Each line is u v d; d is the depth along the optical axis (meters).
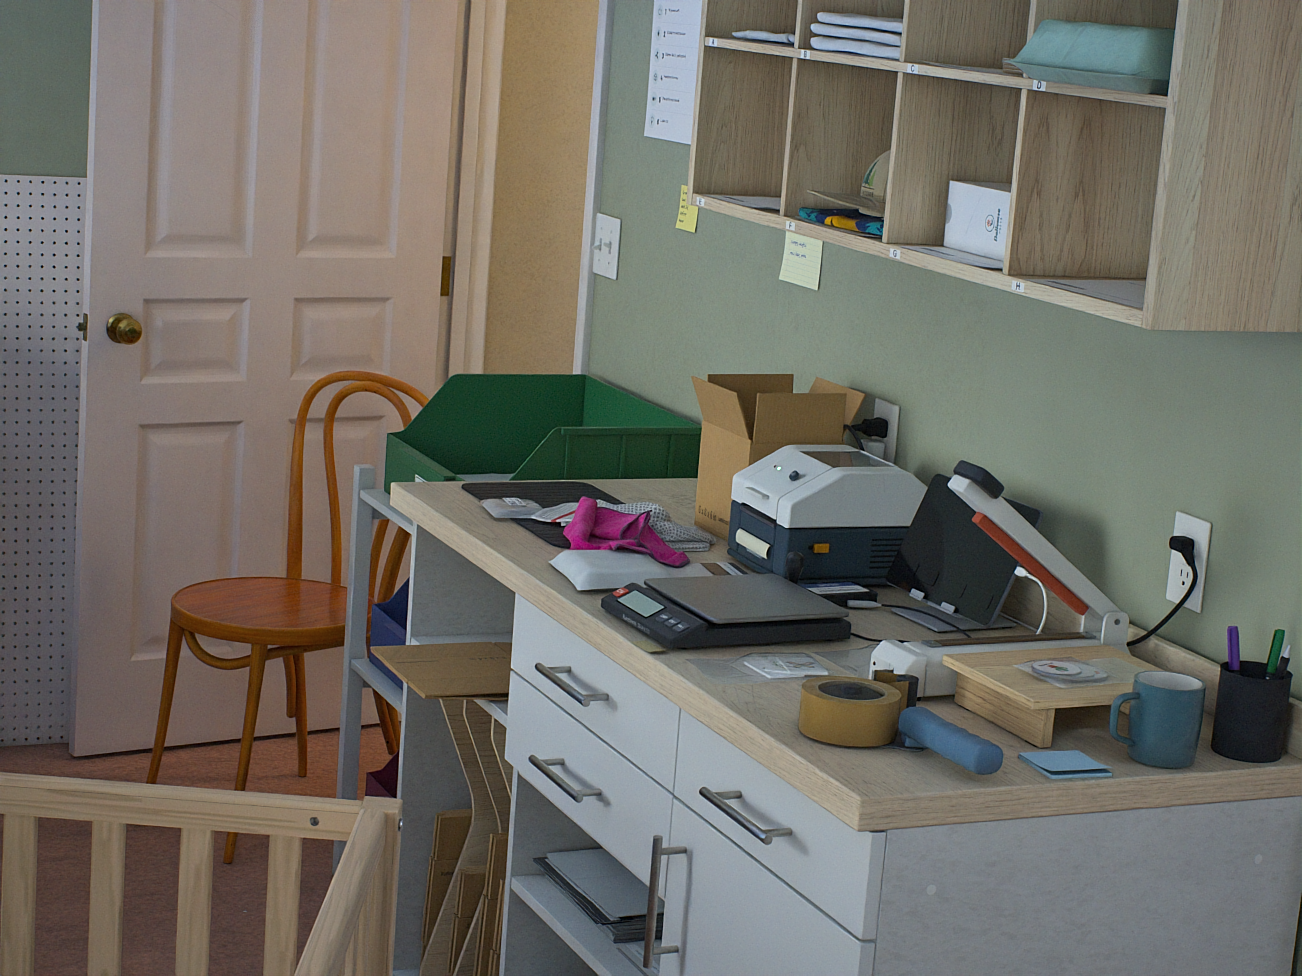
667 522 3.729
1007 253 2.935
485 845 4.031
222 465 5.377
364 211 5.436
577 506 3.712
